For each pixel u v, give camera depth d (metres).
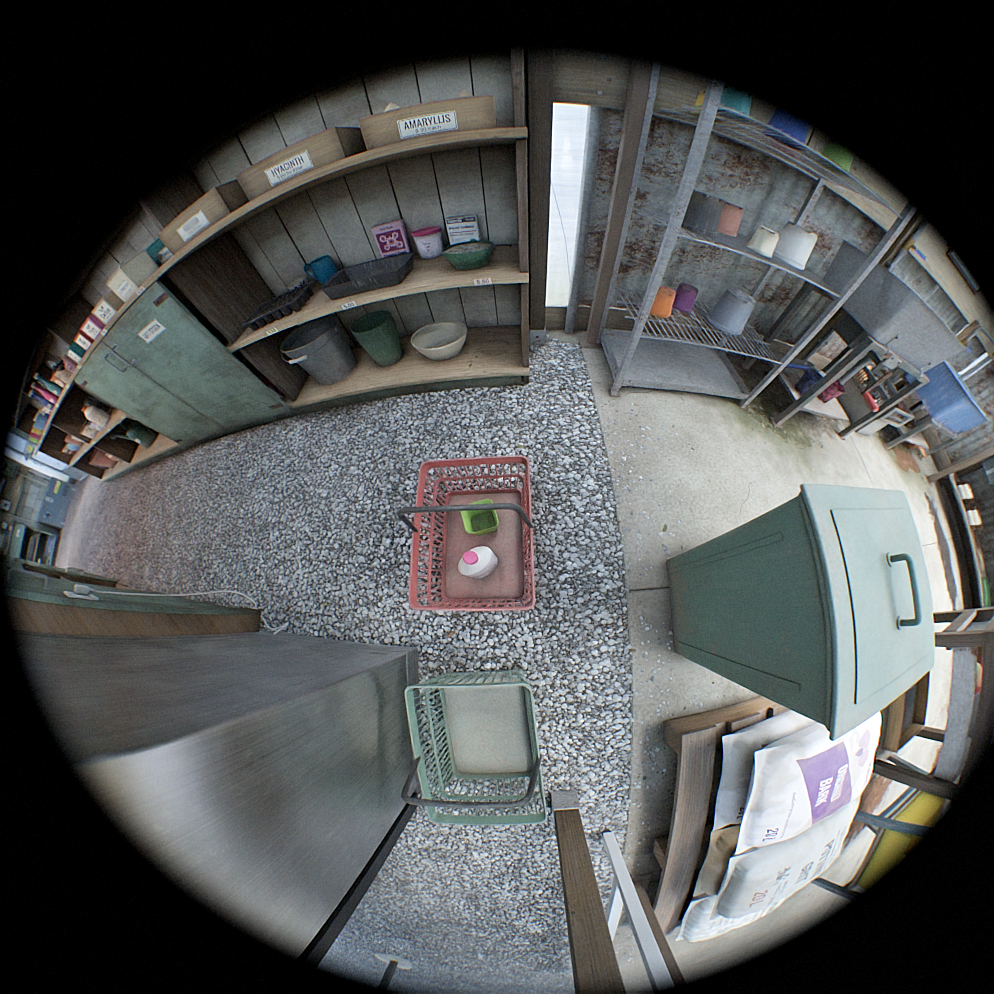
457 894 0.423
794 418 1.012
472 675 0.718
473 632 0.760
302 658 0.464
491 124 0.181
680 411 1.001
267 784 0.165
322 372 0.893
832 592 0.239
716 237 0.417
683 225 0.394
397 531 0.867
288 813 0.167
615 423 0.975
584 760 0.629
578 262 0.777
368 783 0.347
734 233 0.422
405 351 1.019
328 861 0.168
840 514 0.267
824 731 0.359
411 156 0.304
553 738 0.656
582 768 0.620
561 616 0.776
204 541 0.869
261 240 0.425
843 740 0.313
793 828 0.245
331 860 0.174
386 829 0.331
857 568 0.242
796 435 0.977
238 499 0.933
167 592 0.785
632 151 0.292
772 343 1.046
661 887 0.343
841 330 0.572
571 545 0.841
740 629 0.438
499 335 1.028
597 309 0.936
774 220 0.419
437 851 0.507
